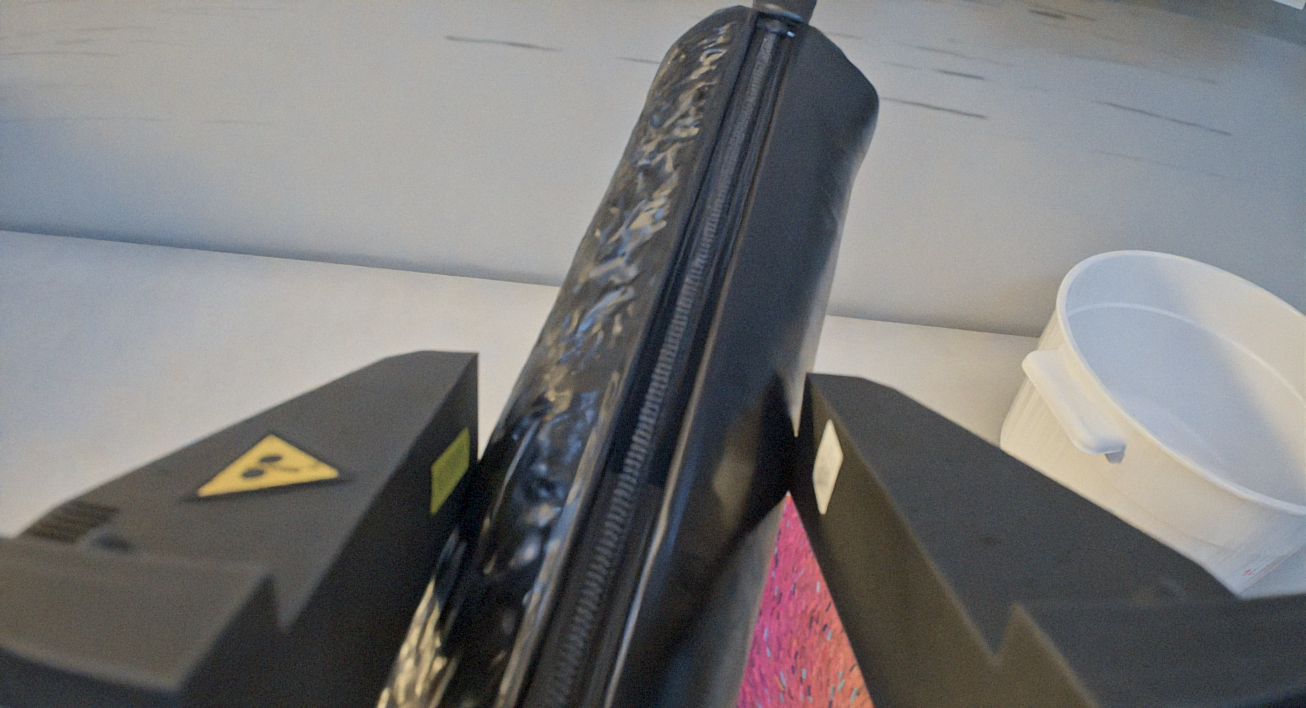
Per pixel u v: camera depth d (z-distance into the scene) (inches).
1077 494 3.32
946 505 3.14
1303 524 9.60
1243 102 13.51
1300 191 14.70
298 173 17.49
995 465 3.59
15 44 15.28
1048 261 17.03
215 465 2.96
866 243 17.26
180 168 17.70
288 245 19.26
